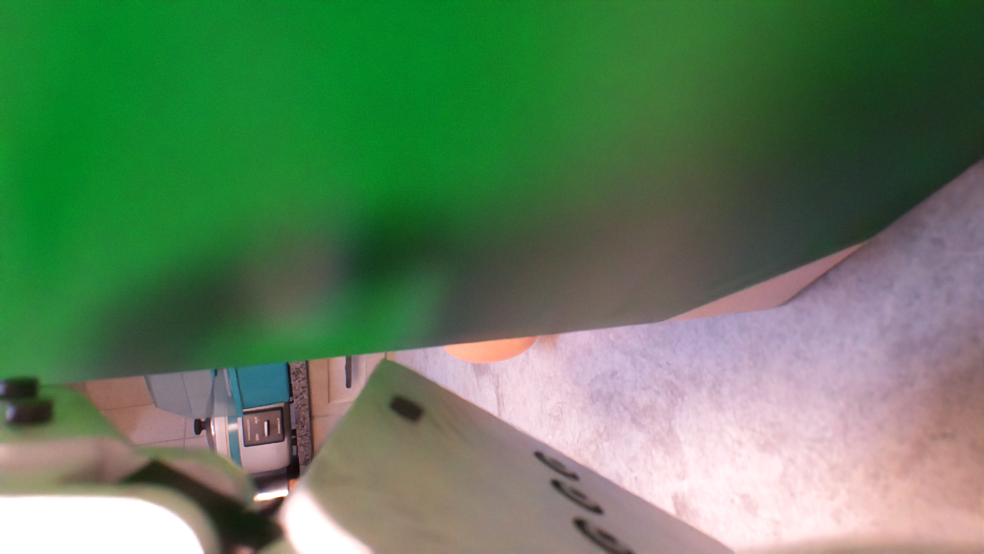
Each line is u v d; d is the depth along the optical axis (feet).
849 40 0.269
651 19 0.236
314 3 0.201
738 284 0.498
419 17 0.214
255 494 0.208
